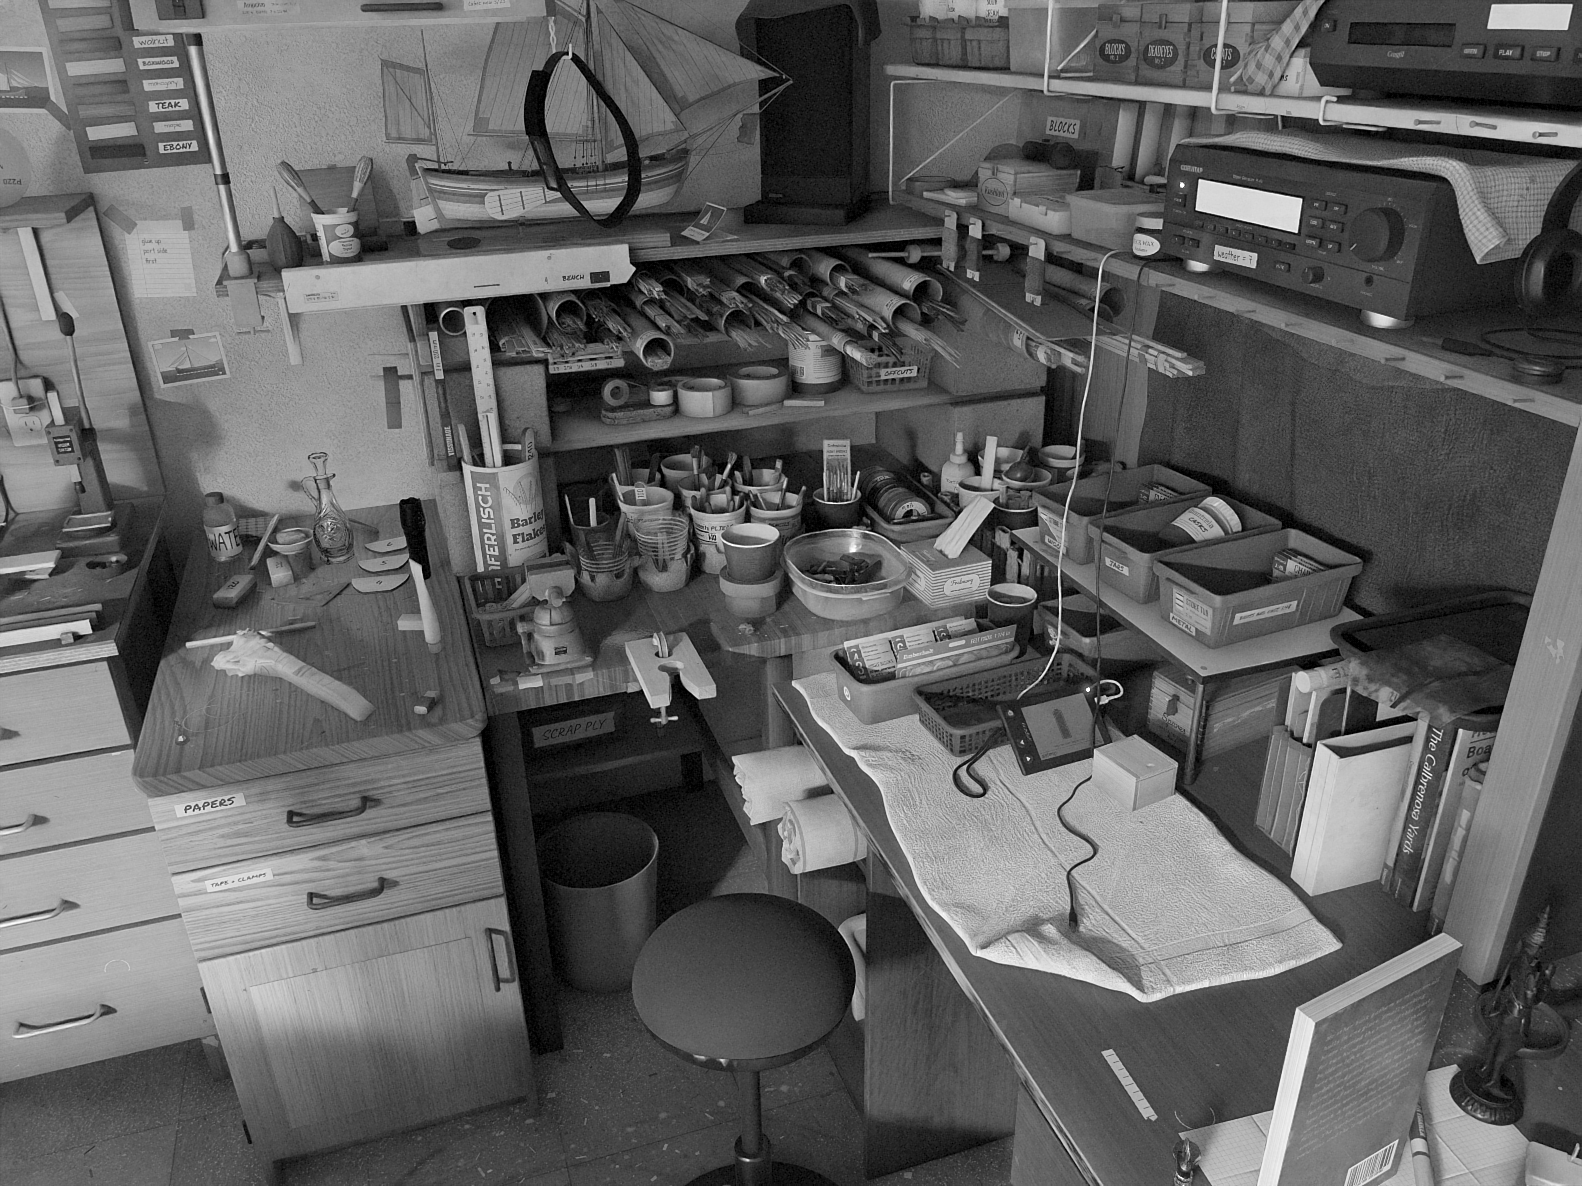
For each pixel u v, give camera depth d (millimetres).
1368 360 1603
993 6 1962
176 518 2290
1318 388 1708
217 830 1616
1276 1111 927
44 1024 1934
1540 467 1397
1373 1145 1001
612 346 1986
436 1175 1931
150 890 1900
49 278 2038
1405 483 1587
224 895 1658
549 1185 1911
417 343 1921
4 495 2146
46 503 2180
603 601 1995
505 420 2016
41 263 2017
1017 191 1996
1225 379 1908
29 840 1804
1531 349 1204
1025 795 1565
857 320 2017
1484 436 1457
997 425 2325
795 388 2317
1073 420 2585
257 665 1756
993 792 1572
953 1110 1903
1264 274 1433
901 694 1716
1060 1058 1178
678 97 2031
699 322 2157
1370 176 1266
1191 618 1579
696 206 2368
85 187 2026
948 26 2076
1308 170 1347
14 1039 1928
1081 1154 1081
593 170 1990
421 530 2039
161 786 1555
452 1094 1929
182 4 1418
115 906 1892
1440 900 1295
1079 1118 1113
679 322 2100
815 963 1461
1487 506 1474
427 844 1729
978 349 2247
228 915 1673
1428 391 1527
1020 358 2282
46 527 2111
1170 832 1486
